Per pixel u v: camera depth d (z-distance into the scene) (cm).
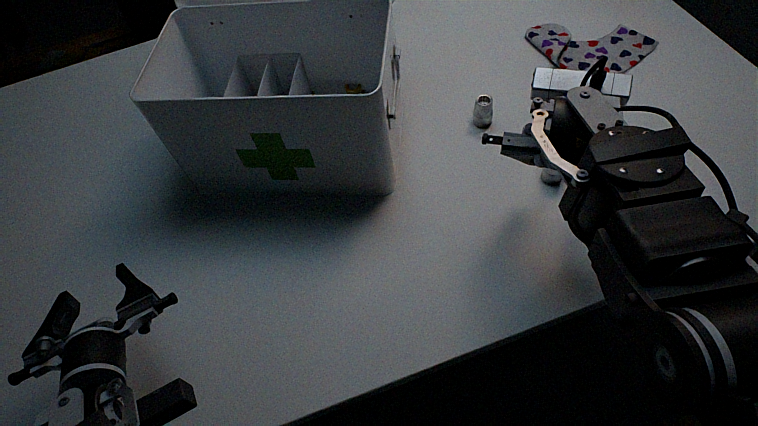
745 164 66.8
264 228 71.1
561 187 68.5
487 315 59.8
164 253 70.9
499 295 61.0
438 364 57.4
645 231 30.7
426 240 66.6
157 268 69.6
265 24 70.9
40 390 61.8
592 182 35.4
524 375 131.1
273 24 70.8
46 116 91.2
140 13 140.2
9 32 135.0
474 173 71.7
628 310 31.0
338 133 60.9
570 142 40.9
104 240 73.6
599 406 124.7
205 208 74.5
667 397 28.3
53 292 69.6
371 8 67.0
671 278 30.1
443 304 61.3
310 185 71.1
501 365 133.3
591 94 40.4
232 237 70.9
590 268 61.4
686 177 32.9
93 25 251.1
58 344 50.5
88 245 73.4
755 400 26.2
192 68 75.3
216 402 58.1
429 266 64.4
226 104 58.5
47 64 157.9
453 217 68.0
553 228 65.1
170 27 69.3
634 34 82.1
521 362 133.0
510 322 58.9
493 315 59.7
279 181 71.0
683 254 29.4
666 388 28.0
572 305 59.1
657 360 28.7
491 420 126.1
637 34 81.8
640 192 32.4
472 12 92.1
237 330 62.8
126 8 140.1
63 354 47.5
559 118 40.8
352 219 70.0
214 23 71.7
